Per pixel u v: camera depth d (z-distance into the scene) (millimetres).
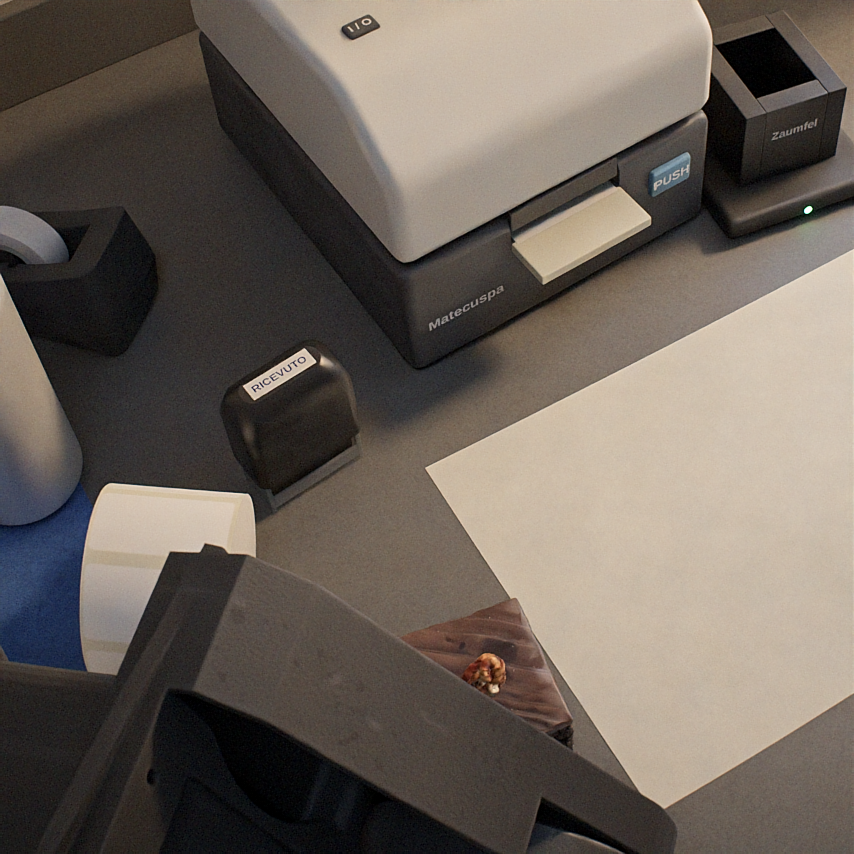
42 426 672
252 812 206
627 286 787
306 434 682
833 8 922
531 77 677
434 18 677
